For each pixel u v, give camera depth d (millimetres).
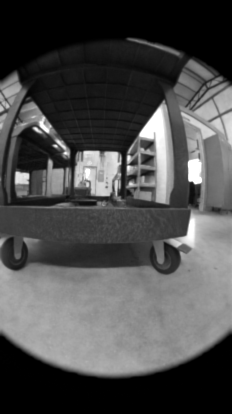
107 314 159
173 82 172
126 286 255
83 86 235
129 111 422
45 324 97
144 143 2215
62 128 551
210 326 64
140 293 225
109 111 429
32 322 87
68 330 101
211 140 1393
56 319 120
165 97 197
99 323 133
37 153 909
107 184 6489
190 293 186
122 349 72
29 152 828
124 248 494
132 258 407
